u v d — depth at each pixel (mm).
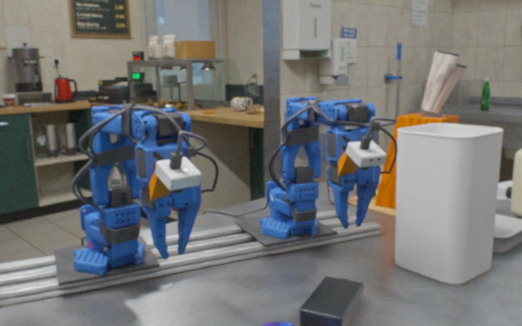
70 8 4509
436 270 766
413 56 3527
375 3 3137
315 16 2595
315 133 839
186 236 619
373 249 896
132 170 727
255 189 3939
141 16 5009
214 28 5657
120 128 622
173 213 3733
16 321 666
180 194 585
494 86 3694
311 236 892
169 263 800
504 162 3723
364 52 3128
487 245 786
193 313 678
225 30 5765
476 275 778
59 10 4465
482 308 679
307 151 852
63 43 4527
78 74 4658
